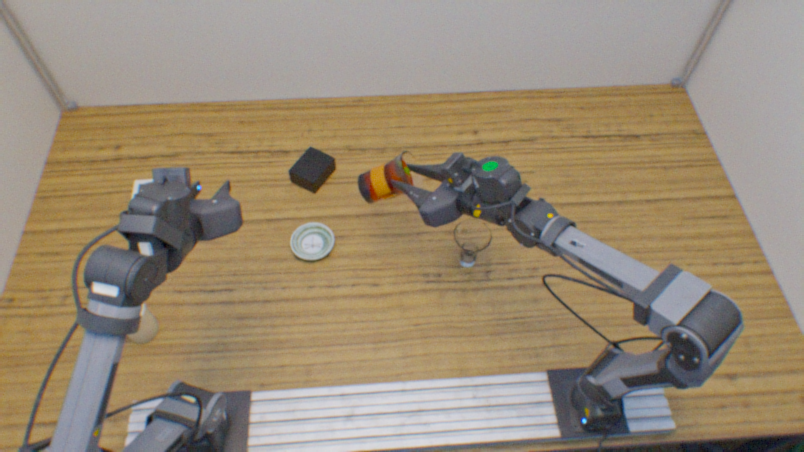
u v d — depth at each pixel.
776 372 1.210
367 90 1.599
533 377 1.150
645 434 1.124
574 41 1.516
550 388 1.134
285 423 1.100
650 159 1.512
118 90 1.535
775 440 1.292
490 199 0.940
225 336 1.226
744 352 1.231
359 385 1.135
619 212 1.419
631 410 1.120
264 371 1.187
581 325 1.256
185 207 0.733
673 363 0.801
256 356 1.204
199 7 1.353
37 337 1.218
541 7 1.423
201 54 1.461
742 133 1.420
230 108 1.579
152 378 1.175
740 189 1.438
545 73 1.598
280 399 1.121
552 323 1.258
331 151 1.505
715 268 1.340
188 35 1.413
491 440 1.084
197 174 1.455
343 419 1.106
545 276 0.920
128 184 1.434
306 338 1.227
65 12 1.340
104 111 1.563
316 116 1.569
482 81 1.604
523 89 1.788
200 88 1.550
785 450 1.878
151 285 0.705
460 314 1.264
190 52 1.454
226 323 1.242
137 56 1.452
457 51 1.513
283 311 1.260
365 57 1.506
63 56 1.437
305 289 1.289
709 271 1.335
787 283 1.295
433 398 1.124
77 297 0.683
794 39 1.239
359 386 1.134
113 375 0.686
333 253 1.340
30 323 1.234
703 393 1.182
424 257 1.340
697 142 1.546
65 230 1.359
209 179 1.448
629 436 1.128
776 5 1.286
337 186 1.444
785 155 1.281
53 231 1.357
